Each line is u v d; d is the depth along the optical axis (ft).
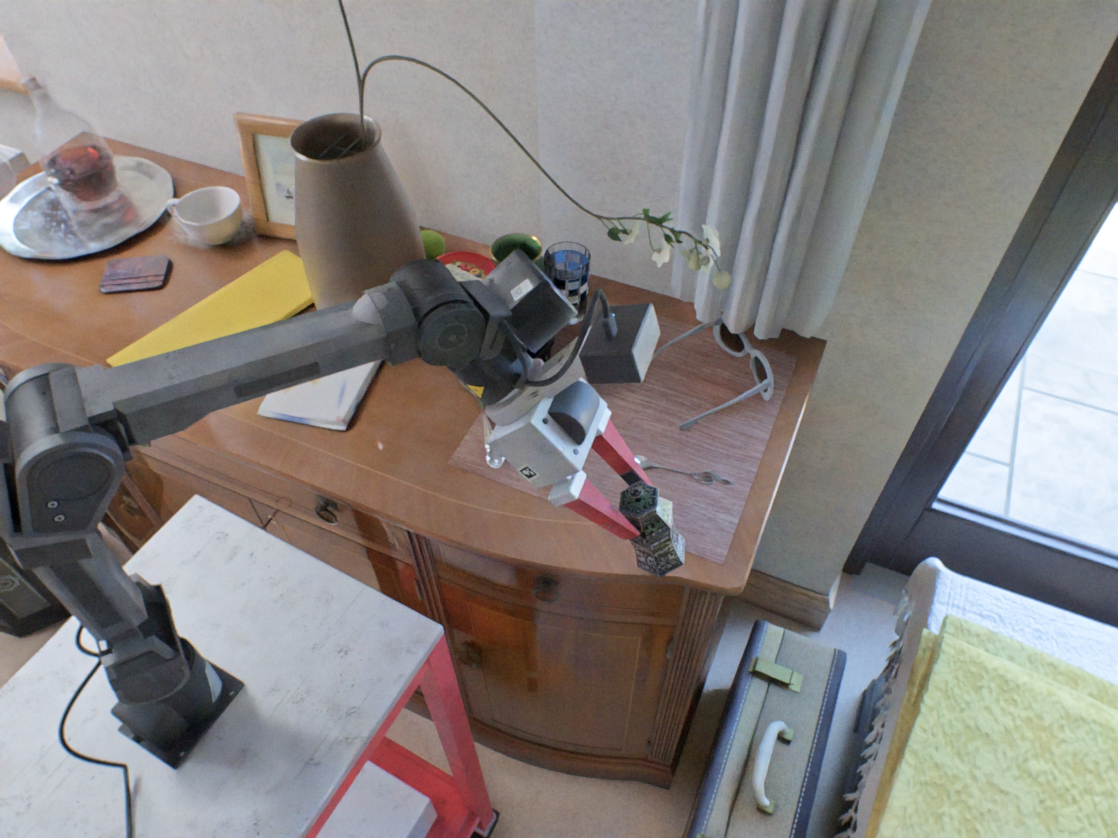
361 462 3.514
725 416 3.651
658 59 3.409
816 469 4.814
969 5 2.800
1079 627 4.154
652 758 5.017
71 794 2.573
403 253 3.637
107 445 1.736
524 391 2.284
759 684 4.678
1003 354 4.448
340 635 2.909
